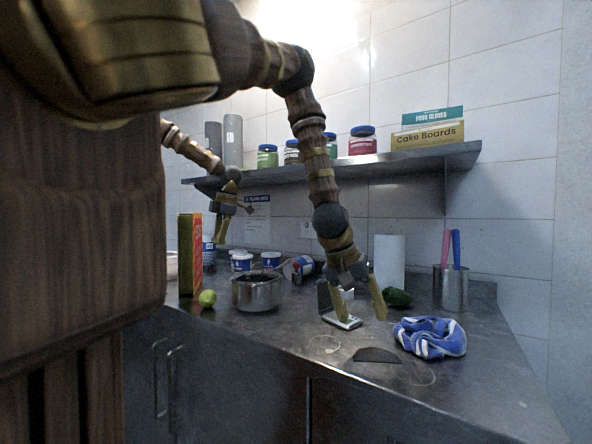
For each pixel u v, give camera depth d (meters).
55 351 0.203
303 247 1.270
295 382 0.541
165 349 0.840
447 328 0.558
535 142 0.778
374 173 0.949
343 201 1.141
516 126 0.801
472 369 0.467
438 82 0.918
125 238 0.256
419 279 0.945
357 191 1.103
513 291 0.818
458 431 0.357
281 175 1.003
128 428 1.023
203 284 1.020
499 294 0.839
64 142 0.213
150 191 0.284
